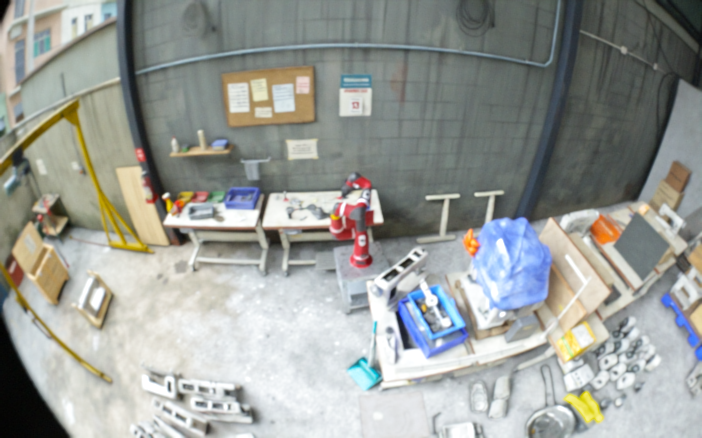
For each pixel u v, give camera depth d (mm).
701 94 2754
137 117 2064
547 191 3912
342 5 2206
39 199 1790
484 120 3090
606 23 2668
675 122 3527
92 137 1982
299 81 2471
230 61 2212
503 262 1543
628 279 2070
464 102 2933
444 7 2377
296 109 2604
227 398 1463
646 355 1730
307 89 2528
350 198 3061
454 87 2826
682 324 1925
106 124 2006
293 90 2503
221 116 2455
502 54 2721
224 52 2151
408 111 2869
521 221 1841
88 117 1842
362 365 2095
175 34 1886
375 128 2894
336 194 3101
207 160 2643
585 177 3982
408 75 2675
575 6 2374
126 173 2361
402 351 1617
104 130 2026
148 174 2364
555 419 1446
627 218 2973
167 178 2606
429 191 3439
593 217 2496
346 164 3036
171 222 2315
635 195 4676
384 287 1740
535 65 2847
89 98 1744
